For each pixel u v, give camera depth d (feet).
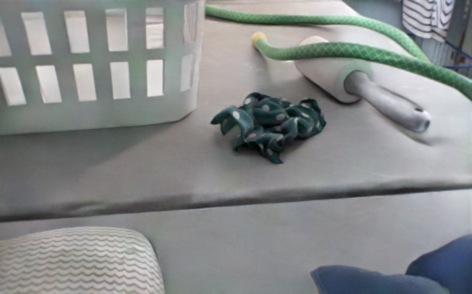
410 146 1.623
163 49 1.595
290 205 1.337
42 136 1.684
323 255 1.164
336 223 1.269
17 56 1.529
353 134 1.696
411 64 1.776
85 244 0.937
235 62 2.331
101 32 1.523
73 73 1.592
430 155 1.572
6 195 1.378
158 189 1.404
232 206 1.339
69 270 0.866
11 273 0.857
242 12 2.920
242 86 2.073
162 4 1.505
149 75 2.138
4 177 1.459
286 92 2.017
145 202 1.367
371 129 1.729
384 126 1.749
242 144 1.572
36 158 1.555
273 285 1.080
